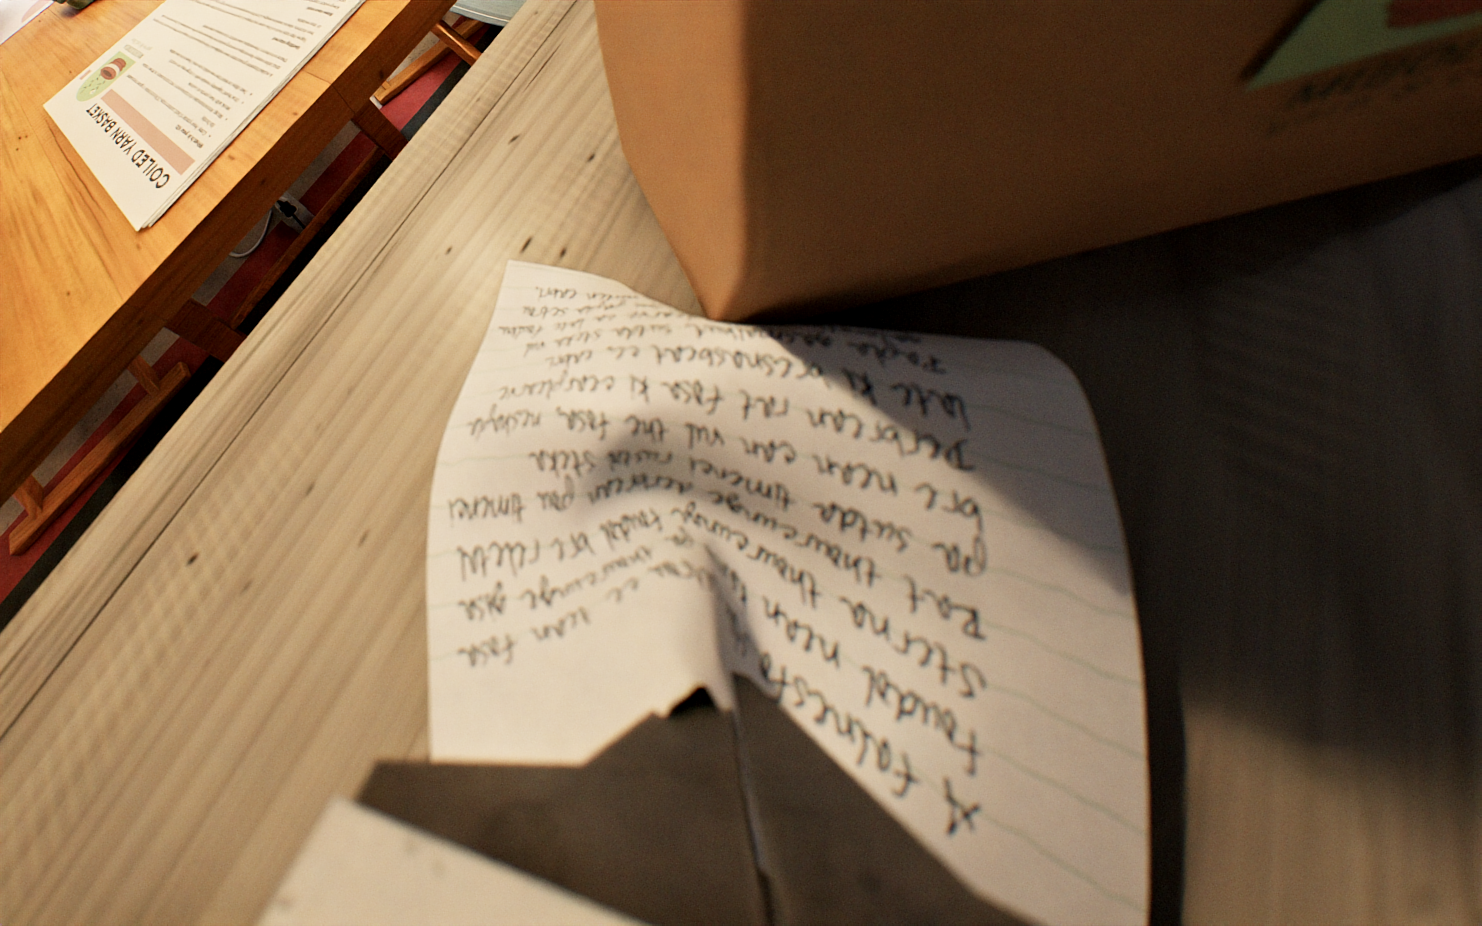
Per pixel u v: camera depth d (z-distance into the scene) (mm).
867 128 70
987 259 111
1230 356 106
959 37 61
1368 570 86
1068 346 115
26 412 198
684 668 72
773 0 56
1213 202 103
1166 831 79
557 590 98
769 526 101
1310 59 66
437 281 185
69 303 225
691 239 125
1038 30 61
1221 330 108
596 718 71
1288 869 74
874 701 85
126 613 154
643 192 173
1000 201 83
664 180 132
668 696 69
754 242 87
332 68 265
